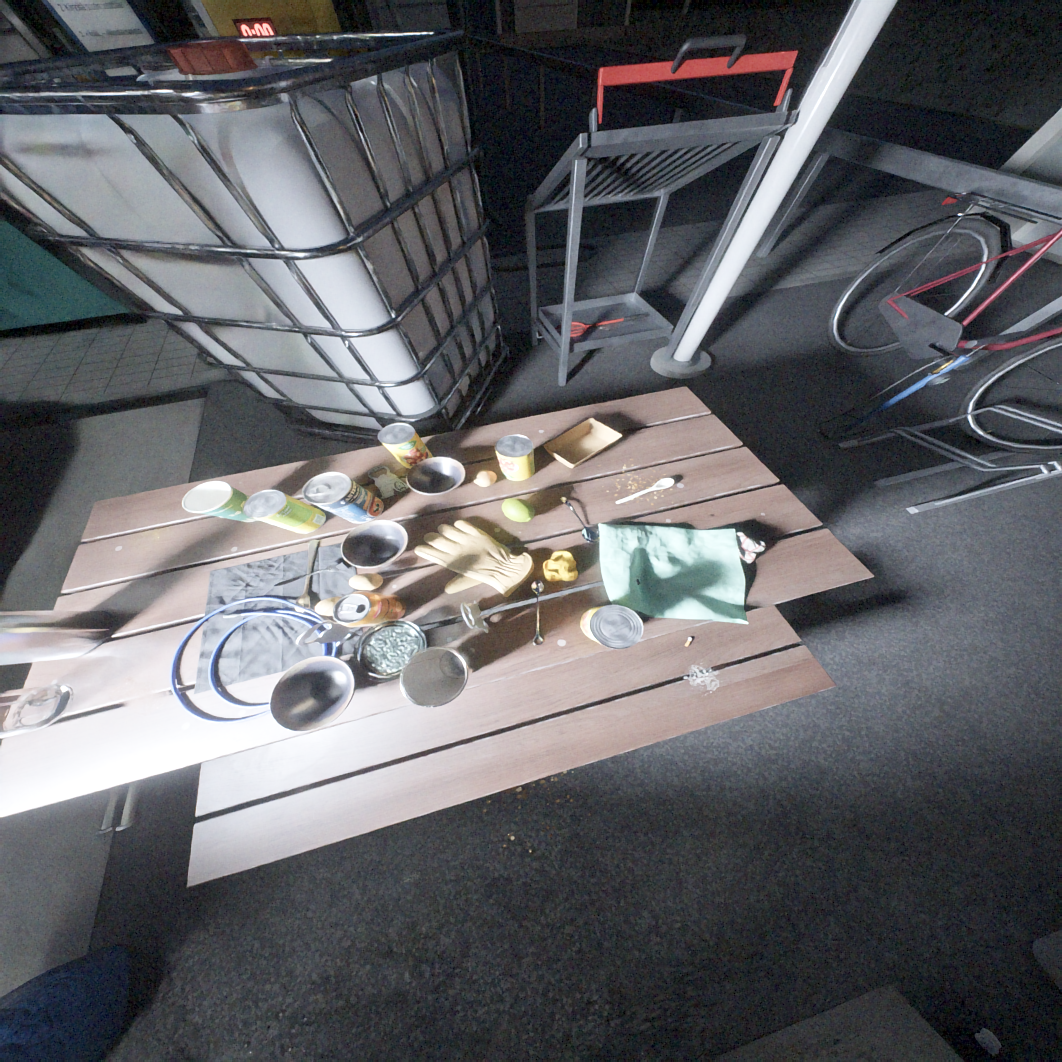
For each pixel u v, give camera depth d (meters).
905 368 1.817
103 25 1.431
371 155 0.699
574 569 0.516
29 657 0.436
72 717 1.046
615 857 0.846
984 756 0.931
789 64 0.845
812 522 0.572
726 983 0.736
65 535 1.404
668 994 0.731
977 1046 0.684
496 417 1.707
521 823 0.885
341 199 0.660
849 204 3.053
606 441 0.676
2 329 2.112
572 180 0.962
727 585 0.504
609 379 1.841
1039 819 0.860
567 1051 0.696
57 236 0.757
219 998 0.746
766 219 1.164
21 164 0.646
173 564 0.565
